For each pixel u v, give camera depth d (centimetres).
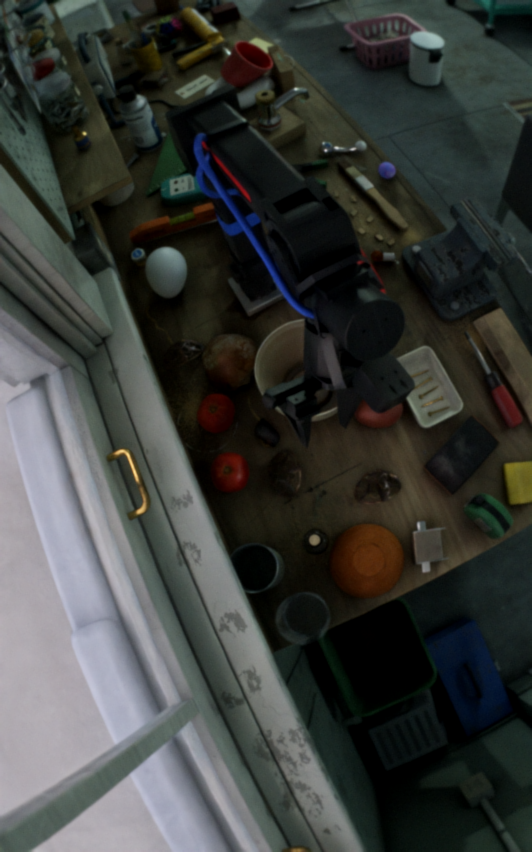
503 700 135.1
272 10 256.2
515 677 146.7
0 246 49.4
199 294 99.6
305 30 244.6
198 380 94.9
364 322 44.6
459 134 206.5
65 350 67.8
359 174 99.9
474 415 84.9
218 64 119.9
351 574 77.5
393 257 93.5
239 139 49.9
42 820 21.4
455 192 198.0
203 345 96.6
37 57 82.5
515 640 150.4
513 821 77.0
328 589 81.7
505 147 201.0
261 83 108.7
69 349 69.7
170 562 65.0
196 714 52.3
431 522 81.7
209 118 51.9
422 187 201.0
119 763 32.7
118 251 106.0
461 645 142.8
